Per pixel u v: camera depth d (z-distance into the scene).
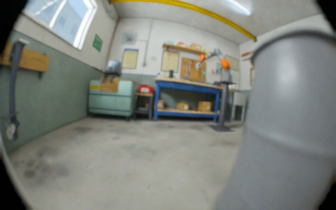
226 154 0.894
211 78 2.862
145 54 2.405
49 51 0.485
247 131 0.276
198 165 0.728
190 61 2.650
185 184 0.518
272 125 0.163
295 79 0.105
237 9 1.401
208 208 0.328
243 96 2.481
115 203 0.301
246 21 1.675
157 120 2.168
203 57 2.076
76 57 1.056
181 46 2.318
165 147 1.011
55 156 0.392
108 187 0.387
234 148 1.019
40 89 0.480
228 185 0.297
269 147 0.160
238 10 1.419
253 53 0.254
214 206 0.335
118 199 0.331
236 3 1.217
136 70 2.410
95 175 0.437
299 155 0.079
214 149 1.014
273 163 0.135
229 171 0.622
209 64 2.802
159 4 1.712
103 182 0.409
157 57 2.480
